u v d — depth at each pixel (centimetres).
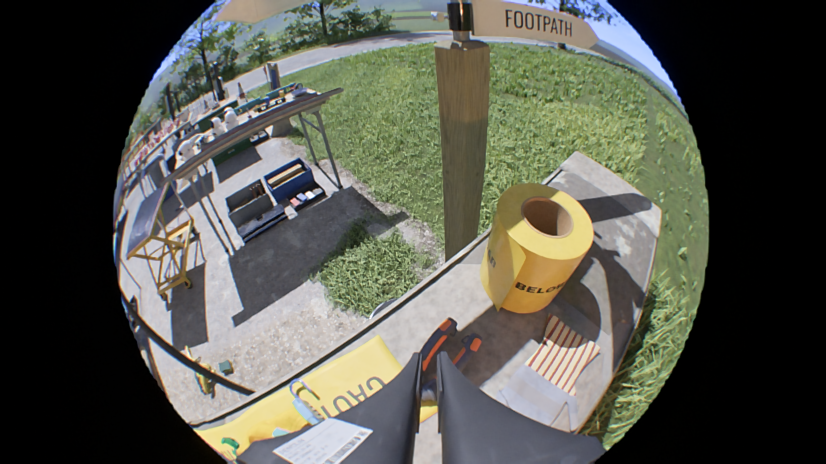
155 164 247.6
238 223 189.3
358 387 32.2
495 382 32.0
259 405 28.3
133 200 255.8
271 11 21.2
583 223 32.2
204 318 130.9
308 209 200.4
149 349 95.8
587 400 27.2
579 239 30.3
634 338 59.2
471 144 62.7
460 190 74.7
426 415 29.2
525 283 33.6
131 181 330.1
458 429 5.1
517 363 33.6
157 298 134.6
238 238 180.7
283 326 133.1
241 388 63.9
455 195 78.3
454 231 91.7
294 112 148.7
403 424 5.5
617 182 63.7
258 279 155.2
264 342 125.1
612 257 45.3
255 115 154.1
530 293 34.7
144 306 124.6
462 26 41.7
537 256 29.3
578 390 28.5
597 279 42.1
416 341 37.4
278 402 29.3
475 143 63.6
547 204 36.4
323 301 145.4
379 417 5.7
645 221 51.9
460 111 55.7
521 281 33.8
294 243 176.5
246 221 191.8
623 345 32.7
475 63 47.0
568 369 30.8
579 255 28.5
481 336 37.3
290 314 138.8
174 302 135.5
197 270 158.4
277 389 32.0
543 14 40.0
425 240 175.2
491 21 42.2
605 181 63.8
